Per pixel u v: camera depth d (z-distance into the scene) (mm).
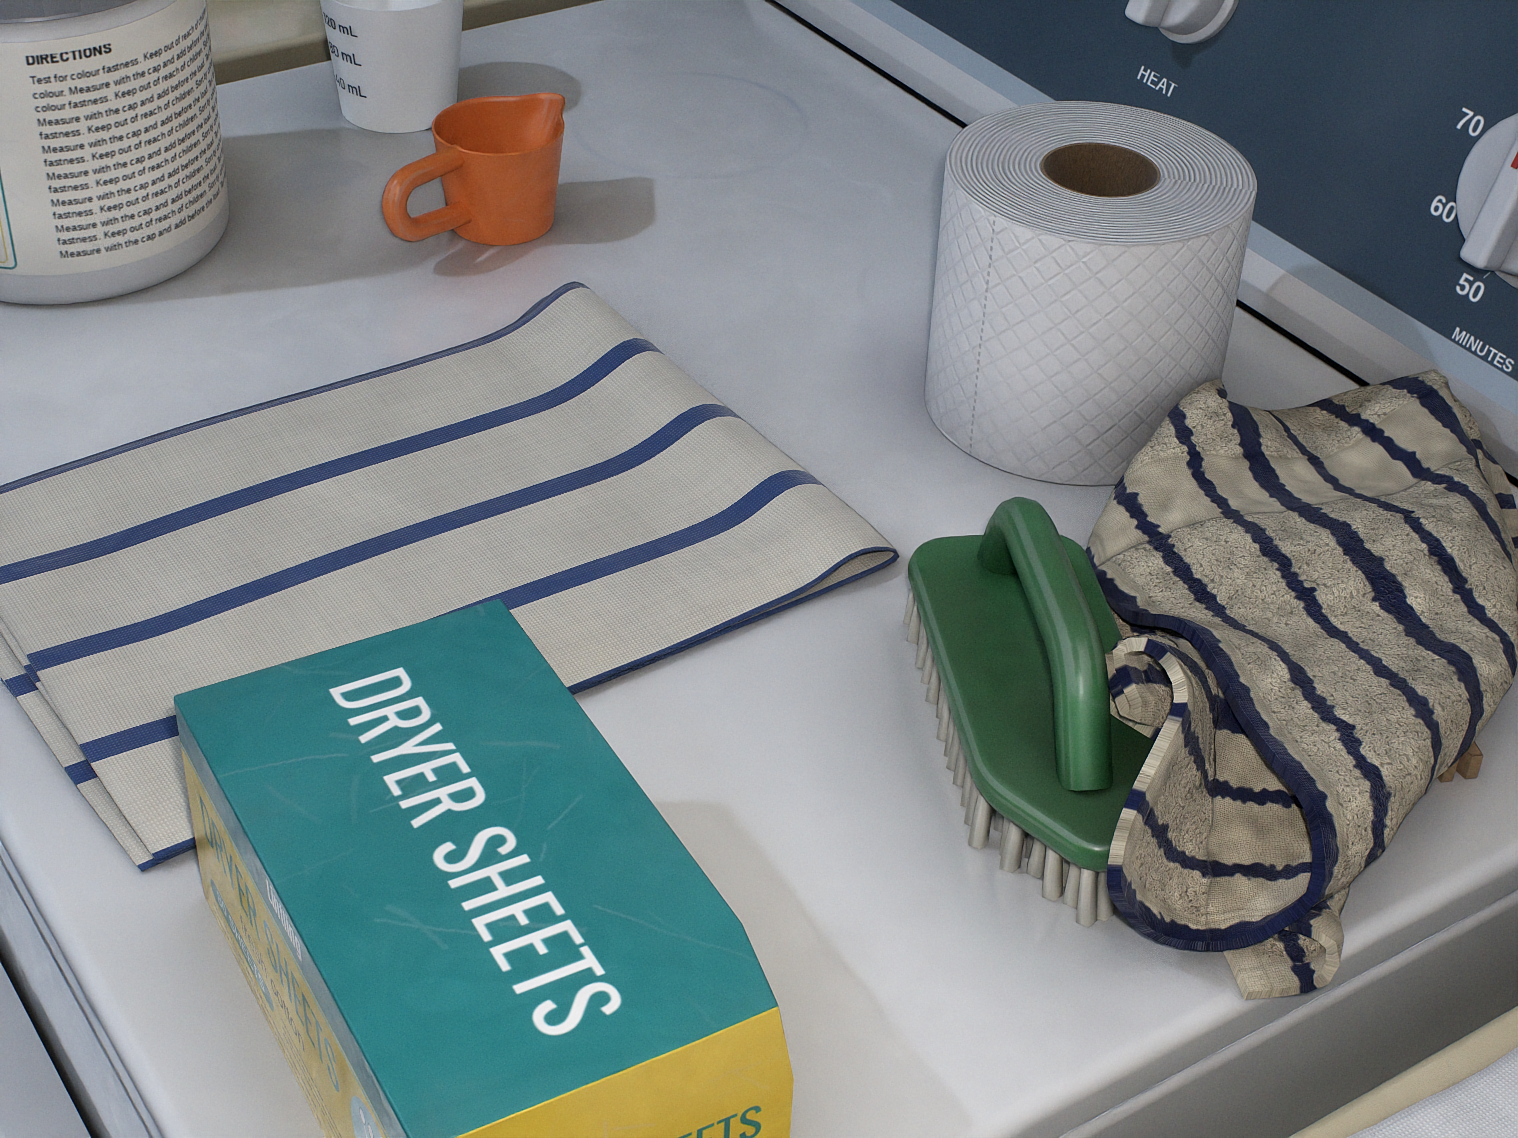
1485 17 847
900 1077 604
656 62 1106
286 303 912
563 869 557
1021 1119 597
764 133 1049
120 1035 608
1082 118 844
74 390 856
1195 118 953
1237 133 936
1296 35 913
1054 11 1015
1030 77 1026
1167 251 774
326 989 526
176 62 878
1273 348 911
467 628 630
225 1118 586
